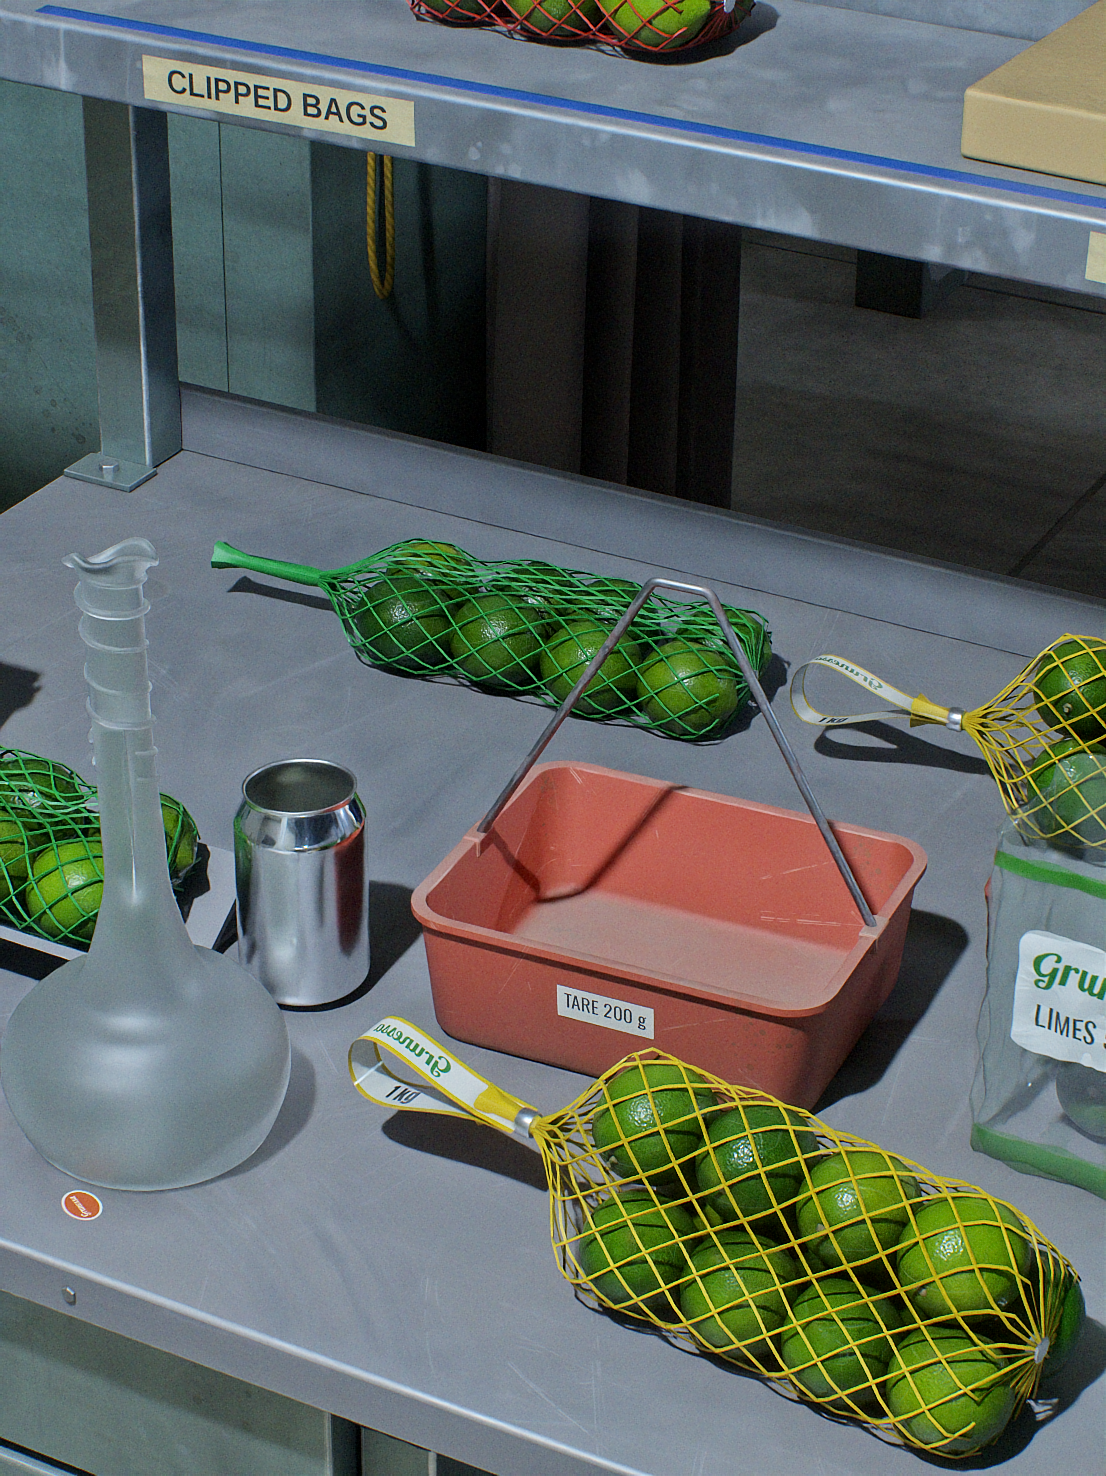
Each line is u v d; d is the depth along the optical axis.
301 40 1.857
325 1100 1.684
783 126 1.745
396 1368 1.511
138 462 2.305
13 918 1.751
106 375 2.286
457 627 2.016
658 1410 1.488
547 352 3.474
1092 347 4.716
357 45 1.851
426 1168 1.637
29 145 3.403
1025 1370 1.450
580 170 1.763
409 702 2.033
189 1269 1.569
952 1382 1.431
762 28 1.883
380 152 1.817
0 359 3.540
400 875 1.866
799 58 1.839
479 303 3.624
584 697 1.993
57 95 3.361
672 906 1.824
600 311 3.529
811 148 1.716
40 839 1.798
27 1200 1.612
